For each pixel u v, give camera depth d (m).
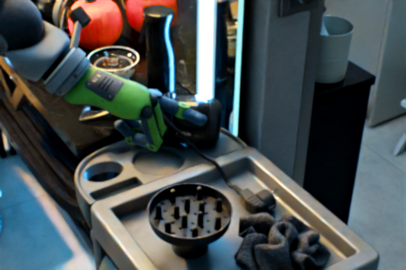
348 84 1.435
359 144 1.558
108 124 1.274
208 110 1.266
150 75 1.377
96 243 1.181
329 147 1.503
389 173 2.709
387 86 2.880
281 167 1.413
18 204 2.519
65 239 2.375
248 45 1.273
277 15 1.204
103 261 1.189
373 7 2.730
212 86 1.365
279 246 1.048
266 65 1.249
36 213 2.481
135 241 1.089
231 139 1.337
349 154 1.556
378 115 2.944
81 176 1.235
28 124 2.098
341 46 1.388
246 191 1.192
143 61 1.562
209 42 1.325
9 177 2.646
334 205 1.622
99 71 0.891
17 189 2.589
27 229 2.412
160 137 0.932
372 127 2.970
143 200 1.184
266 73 1.258
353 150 1.557
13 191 2.579
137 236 1.138
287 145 1.389
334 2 2.913
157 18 1.301
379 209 2.533
